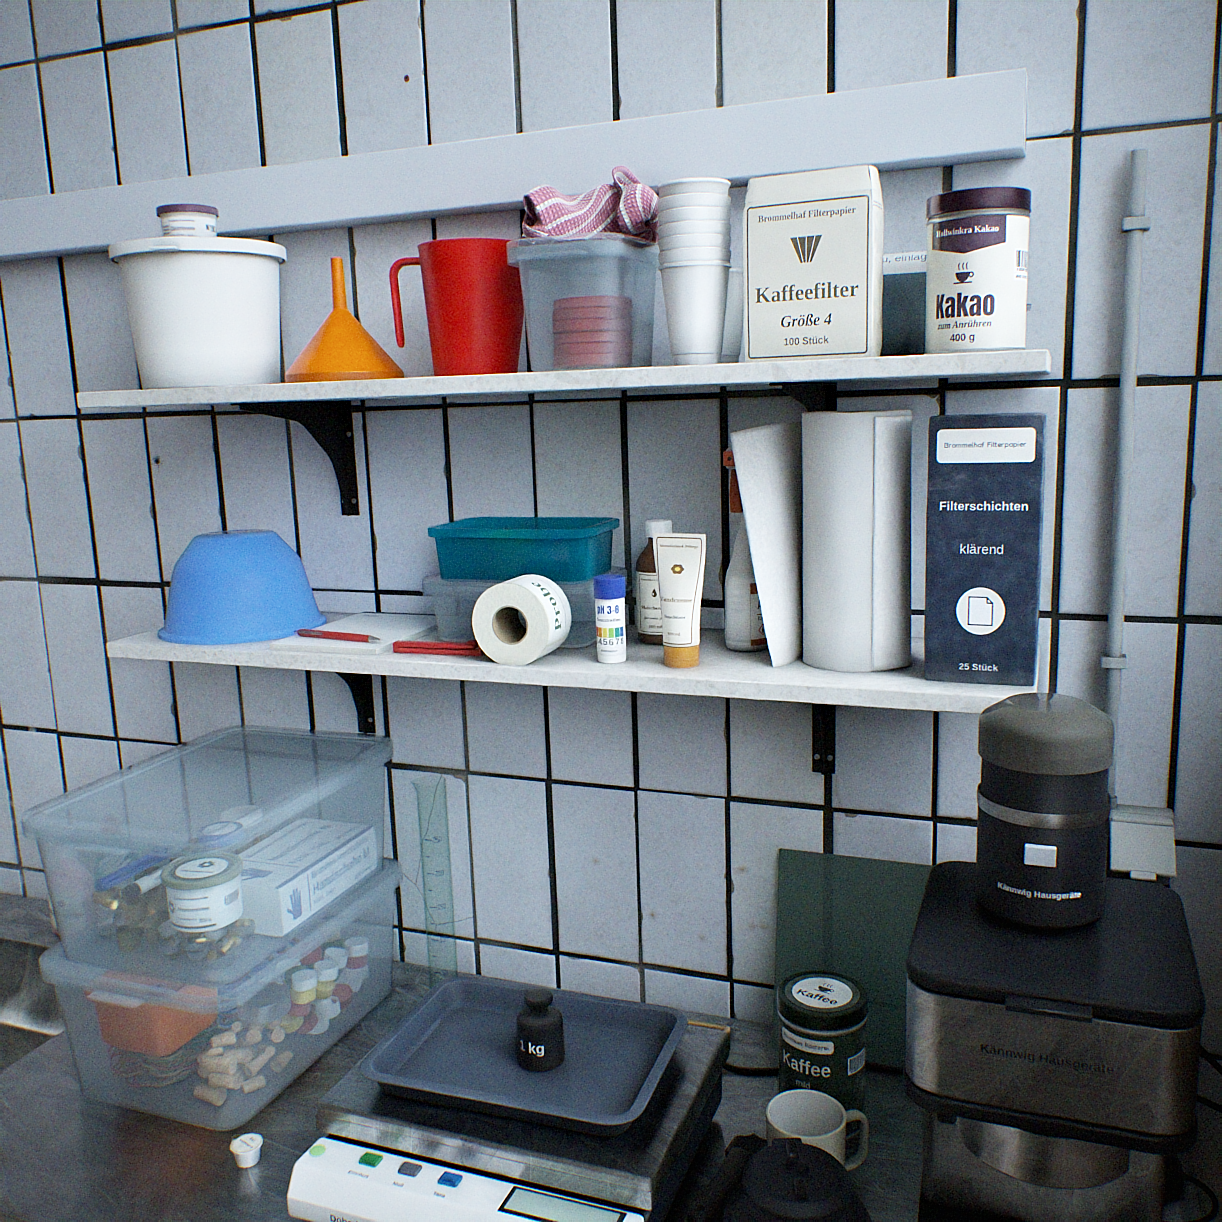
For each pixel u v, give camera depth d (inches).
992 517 41.75
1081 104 45.48
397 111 56.19
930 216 40.34
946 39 46.76
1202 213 44.61
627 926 60.10
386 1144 45.30
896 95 45.65
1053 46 45.39
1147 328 46.03
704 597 55.11
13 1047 68.68
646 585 51.30
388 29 55.55
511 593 48.26
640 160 49.89
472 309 49.37
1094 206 45.91
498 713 60.53
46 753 73.47
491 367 50.20
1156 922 37.37
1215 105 43.85
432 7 54.54
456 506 59.12
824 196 41.47
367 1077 45.96
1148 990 33.21
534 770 60.38
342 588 62.69
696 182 43.05
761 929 57.29
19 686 73.21
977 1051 34.44
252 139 59.48
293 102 58.20
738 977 58.26
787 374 41.89
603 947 60.88
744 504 47.10
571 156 50.99
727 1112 51.15
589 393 55.28
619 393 54.73
